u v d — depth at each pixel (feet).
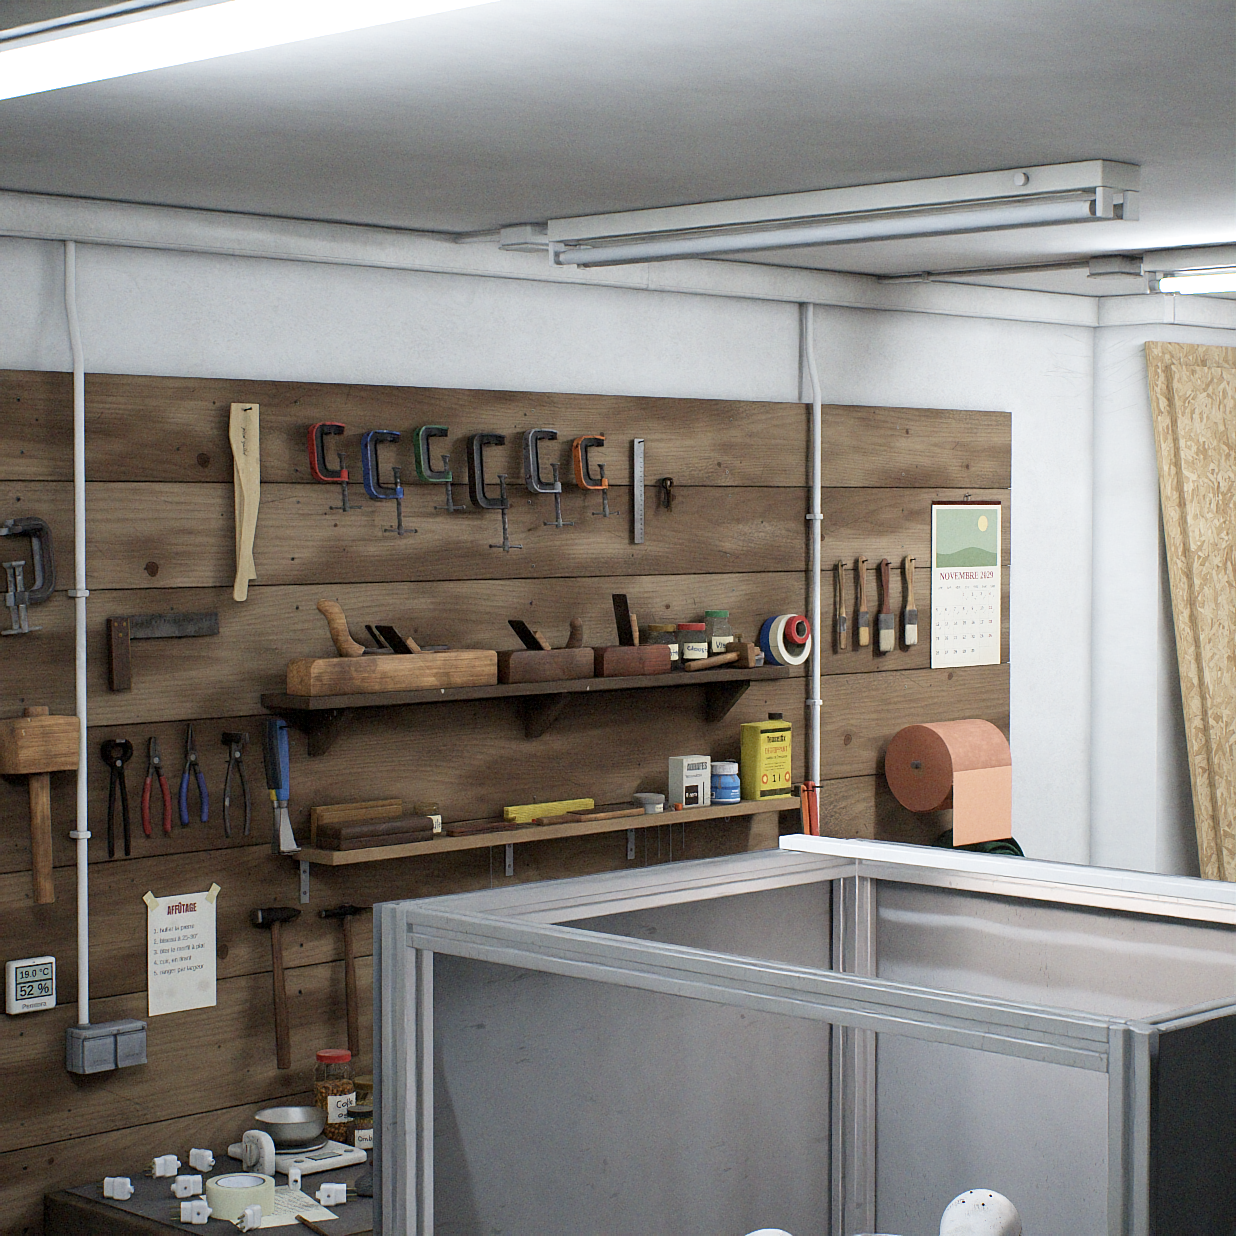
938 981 10.828
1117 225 16.377
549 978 9.883
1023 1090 10.554
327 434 16.166
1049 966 10.441
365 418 16.491
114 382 15.160
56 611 14.926
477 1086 9.615
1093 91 11.066
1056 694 21.934
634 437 18.198
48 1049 14.968
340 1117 16.016
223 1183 14.563
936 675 20.664
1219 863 21.386
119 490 15.205
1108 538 22.116
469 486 17.018
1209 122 11.961
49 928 14.951
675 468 18.498
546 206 15.354
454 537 17.046
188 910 15.622
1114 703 22.118
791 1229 10.943
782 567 19.335
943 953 10.801
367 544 16.531
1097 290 21.349
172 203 15.213
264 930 16.039
